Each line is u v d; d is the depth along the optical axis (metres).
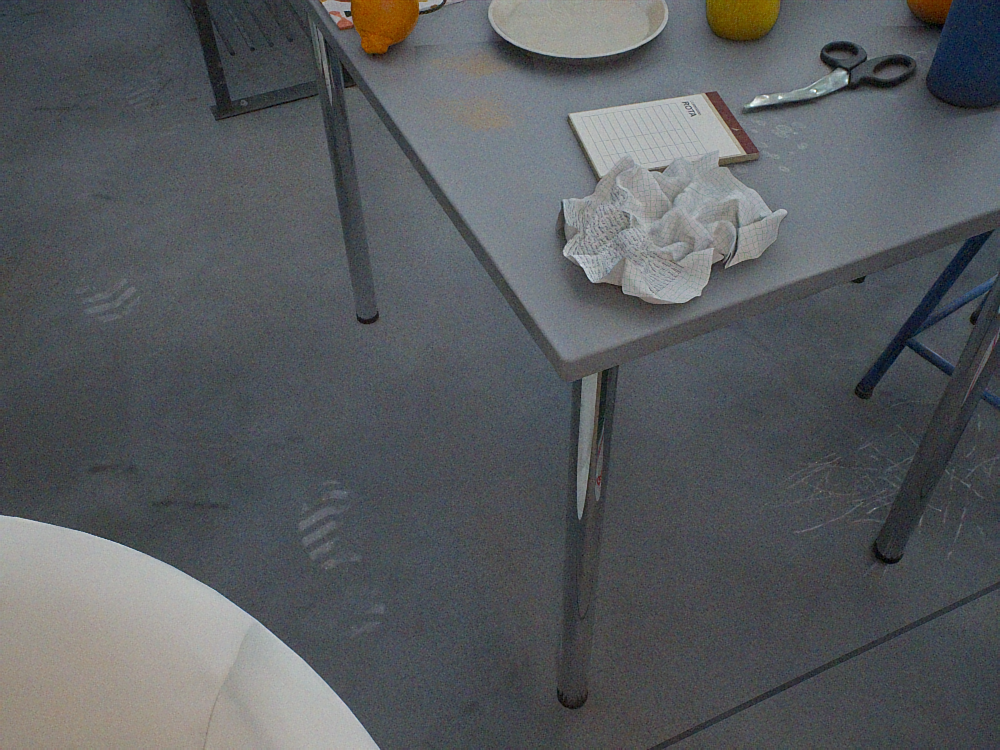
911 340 1.568
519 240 0.833
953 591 1.429
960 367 1.183
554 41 1.046
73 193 2.128
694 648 1.378
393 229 2.020
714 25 1.039
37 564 0.631
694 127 0.924
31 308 1.885
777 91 0.977
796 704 1.321
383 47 1.029
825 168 0.889
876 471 1.576
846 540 1.491
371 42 1.024
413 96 0.988
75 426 1.683
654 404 1.683
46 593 0.625
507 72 1.015
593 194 0.864
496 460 1.610
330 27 1.086
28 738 0.660
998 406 1.478
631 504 1.544
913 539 1.489
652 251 0.800
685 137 0.914
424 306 1.862
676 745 1.287
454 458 1.615
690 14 1.085
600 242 0.822
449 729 1.309
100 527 1.541
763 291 0.783
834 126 0.933
